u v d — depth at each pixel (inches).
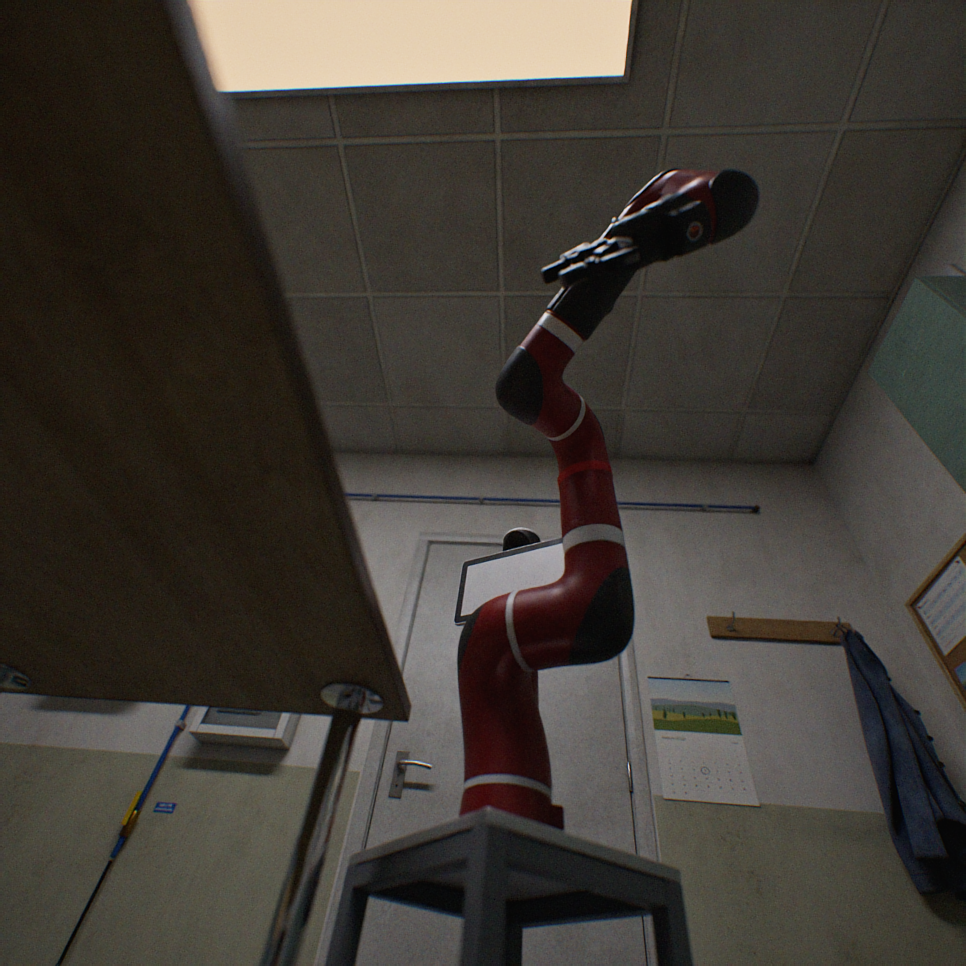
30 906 63.09
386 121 77.18
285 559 22.04
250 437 17.62
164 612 25.83
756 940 58.25
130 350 15.66
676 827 66.17
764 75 70.00
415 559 98.14
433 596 92.85
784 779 69.59
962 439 57.15
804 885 61.53
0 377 16.77
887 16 65.12
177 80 11.00
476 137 77.77
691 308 92.37
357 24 69.22
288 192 84.97
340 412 114.56
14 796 71.96
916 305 64.73
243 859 65.58
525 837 23.90
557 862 24.07
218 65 73.49
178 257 13.60
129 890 63.82
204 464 18.66
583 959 57.75
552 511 106.23
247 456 18.22
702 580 92.82
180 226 13.05
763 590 90.79
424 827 67.39
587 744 73.91
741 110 72.74
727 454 113.48
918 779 62.26
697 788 69.14
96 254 13.73
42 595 25.73
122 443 18.30
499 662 34.24
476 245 88.27
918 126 72.42
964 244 73.95
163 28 10.43
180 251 13.49
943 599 75.44
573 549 35.53
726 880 62.14
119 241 13.44
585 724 75.91
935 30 65.55
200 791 71.39
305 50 71.53
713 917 59.78
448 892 33.02
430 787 70.74
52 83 11.22
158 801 70.71
